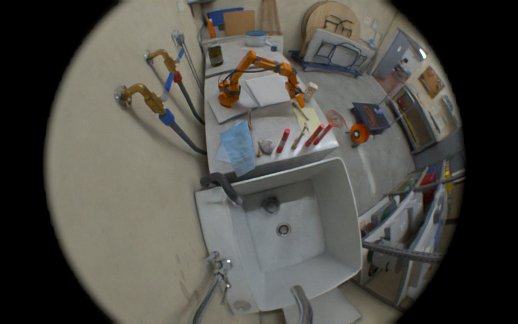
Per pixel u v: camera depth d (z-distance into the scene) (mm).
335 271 378
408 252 180
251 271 394
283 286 408
